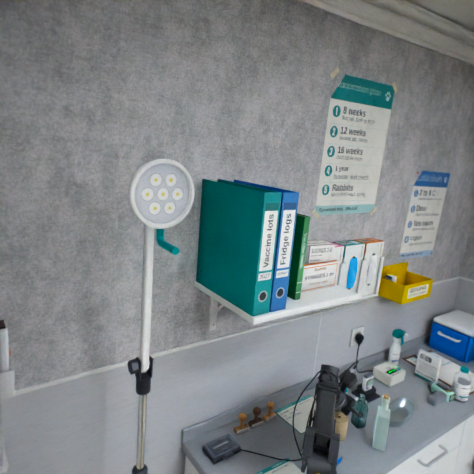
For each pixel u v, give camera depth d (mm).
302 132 1355
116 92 970
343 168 1518
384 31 1459
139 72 991
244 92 1183
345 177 1538
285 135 1314
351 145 1514
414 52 1603
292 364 1609
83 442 1135
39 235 943
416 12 1445
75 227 987
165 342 1225
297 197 1007
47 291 984
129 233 1073
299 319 1570
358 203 1622
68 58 895
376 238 1756
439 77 1742
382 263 1688
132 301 1126
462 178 2072
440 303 2251
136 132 1021
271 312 1049
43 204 933
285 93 1274
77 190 969
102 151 982
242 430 1400
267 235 977
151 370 928
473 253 2254
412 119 1703
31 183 908
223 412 1439
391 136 1647
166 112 1056
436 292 2193
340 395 1349
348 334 1794
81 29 897
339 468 1293
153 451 1291
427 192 1906
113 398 1158
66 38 884
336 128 1446
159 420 1276
